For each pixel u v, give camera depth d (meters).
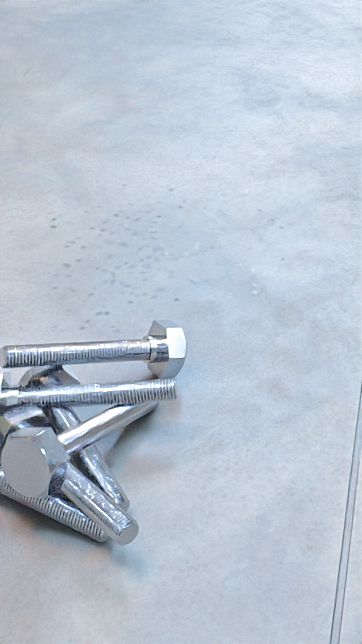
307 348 0.844
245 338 0.853
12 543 0.649
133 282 0.920
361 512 0.686
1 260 0.942
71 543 0.651
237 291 0.914
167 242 0.984
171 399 0.732
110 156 1.142
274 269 0.950
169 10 1.606
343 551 0.659
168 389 0.728
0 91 1.291
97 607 0.609
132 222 1.015
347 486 0.707
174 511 0.679
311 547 0.657
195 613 0.609
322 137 1.212
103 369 0.808
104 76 1.351
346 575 0.639
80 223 1.008
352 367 0.825
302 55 1.454
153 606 0.612
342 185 1.105
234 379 0.804
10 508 0.675
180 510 0.680
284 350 0.841
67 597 0.615
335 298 0.912
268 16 1.602
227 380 0.803
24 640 0.587
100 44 1.456
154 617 0.605
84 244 0.974
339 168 1.141
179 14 1.591
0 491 0.668
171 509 0.681
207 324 0.868
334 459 0.730
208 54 1.441
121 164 1.126
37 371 0.738
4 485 0.666
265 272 0.944
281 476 0.712
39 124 1.209
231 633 0.597
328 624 0.606
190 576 0.633
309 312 0.891
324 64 1.427
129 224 1.011
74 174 1.100
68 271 0.931
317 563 0.646
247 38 1.507
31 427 0.697
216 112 1.263
